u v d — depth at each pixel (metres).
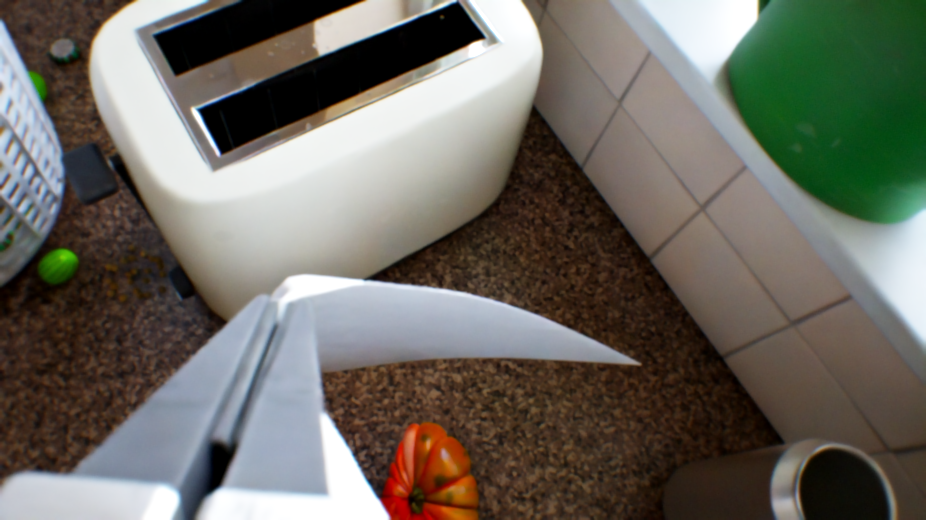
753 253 0.448
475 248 0.549
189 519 0.079
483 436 0.494
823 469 0.398
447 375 0.507
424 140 0.378
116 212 0.522
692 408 0.522
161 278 0.507
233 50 0.407
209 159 0.340
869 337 0.393
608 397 0.516
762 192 0.414
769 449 0.385
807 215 0.363
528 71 0.398
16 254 0.455
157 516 0.069
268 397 0.090
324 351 0.349
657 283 0.558
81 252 0.507
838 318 0.408
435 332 0.300
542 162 0.588
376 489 0.470
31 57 0.564
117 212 0.522
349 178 0.365
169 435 0.081
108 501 0.069
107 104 0.350
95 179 0.358
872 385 0.409
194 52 0.394
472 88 0.378
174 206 0.336
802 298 0.427
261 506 0.070
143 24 0.366
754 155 0.376
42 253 0.502
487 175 0.476
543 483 0.486
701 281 0.514
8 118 0.396
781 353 0.471
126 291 0.500
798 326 0.443
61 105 0.550
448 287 0.534
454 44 0.433
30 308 0.486
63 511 0.067
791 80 0.332
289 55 0.370
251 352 0.100
